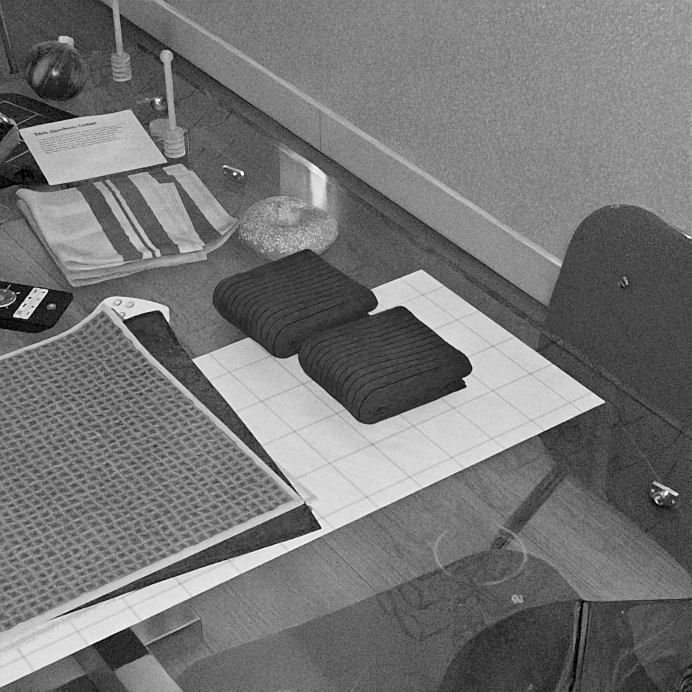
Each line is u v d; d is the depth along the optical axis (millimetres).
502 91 2624
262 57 3242
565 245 2624
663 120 2331
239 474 1178
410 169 2902
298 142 3183
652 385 1346
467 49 2664
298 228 1426
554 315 1421
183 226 1467
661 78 2305
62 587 1083
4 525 1134
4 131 1594
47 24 3650
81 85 1676
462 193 2819
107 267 1415
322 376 1253
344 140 3058
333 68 3032
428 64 2771
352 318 1336
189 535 1124
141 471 1181
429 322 1353
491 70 2630
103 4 3740
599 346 1388
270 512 1144
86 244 1441
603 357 1386
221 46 3338
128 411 1240
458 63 2698
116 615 1074
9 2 3752
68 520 1138
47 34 3606
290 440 1225
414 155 2904
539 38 2501
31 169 1553
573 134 2511
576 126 2499
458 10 2648
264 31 3200
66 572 1095
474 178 2773
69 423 1229
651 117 2350
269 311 1299
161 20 3526
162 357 1304
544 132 2570
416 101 2840
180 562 1106
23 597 1075
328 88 3071
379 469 1196
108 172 1567
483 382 1283
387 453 1211
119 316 1330
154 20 3554
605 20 2361
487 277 2779
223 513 1143
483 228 2775
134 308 1346
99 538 1122
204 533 1126
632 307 1354
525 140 2618
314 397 1269
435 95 2785
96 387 1266
